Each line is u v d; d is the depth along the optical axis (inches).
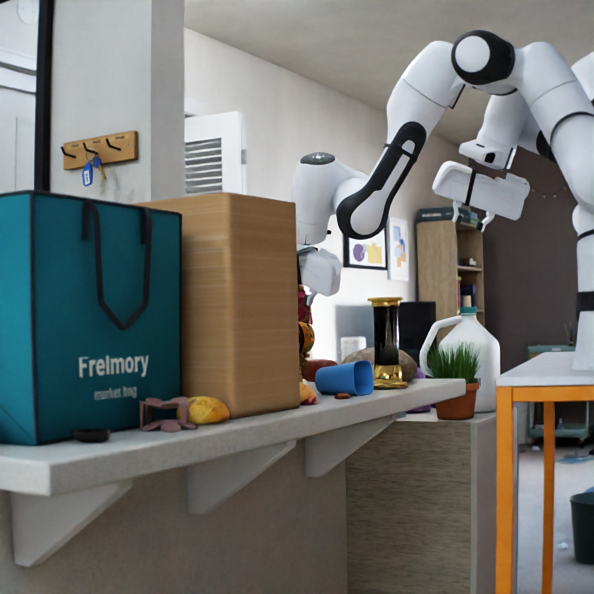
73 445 42.53
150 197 68.82
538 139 75.57
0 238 42.93
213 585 66.50
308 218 74.52
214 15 162.99
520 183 77.66
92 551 55.36
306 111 209.55
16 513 49.31
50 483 37.18
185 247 55.42
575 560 148.20
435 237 259.35
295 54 190.36
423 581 83.88
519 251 298.79
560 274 291.95
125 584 57.89
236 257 54.23
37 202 42.44
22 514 49.07
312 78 210.65
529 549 158.03
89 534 55.23
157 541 61.07
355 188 72.49
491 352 89.33
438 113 71.29
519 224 298.83
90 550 55.21
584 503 144.58
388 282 245.94
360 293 230.85
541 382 59.61
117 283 48.13
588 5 157.13
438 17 166.40
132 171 69.72
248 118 187.93
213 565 66.64
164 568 61.56
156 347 51.30
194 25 168.36
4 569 48.81
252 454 61.68
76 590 53.83
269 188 194.36
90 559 55.15
